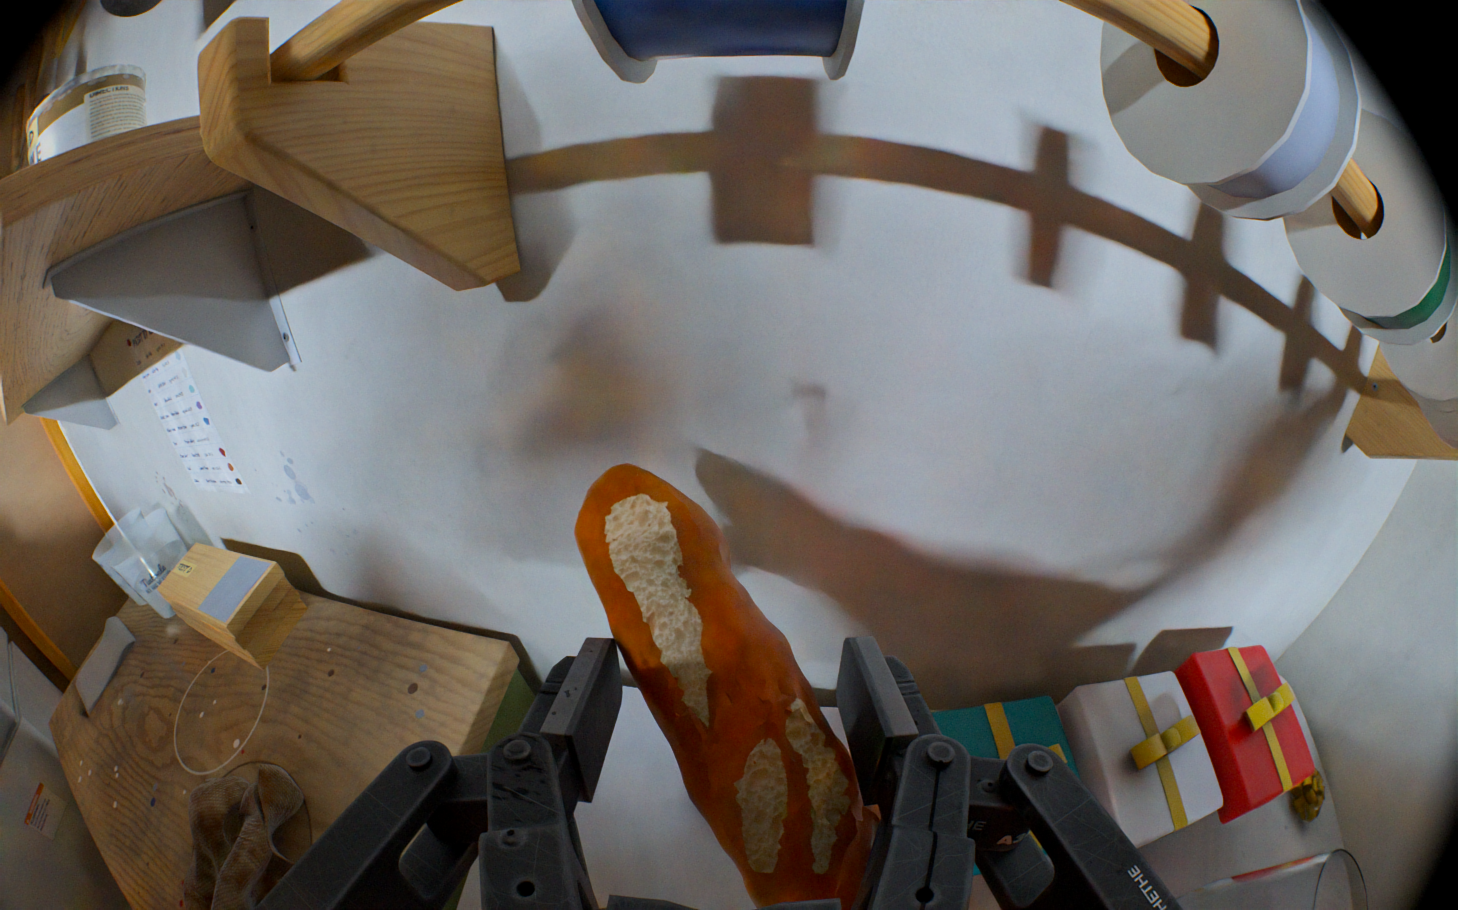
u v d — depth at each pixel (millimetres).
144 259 91
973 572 248
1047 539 221
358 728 288
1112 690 215
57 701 277
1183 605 230
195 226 115
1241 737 141
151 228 87
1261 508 158
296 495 310
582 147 136
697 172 140
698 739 95
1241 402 127
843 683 107
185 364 226
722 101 119
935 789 58
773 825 84
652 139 132
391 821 53
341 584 393
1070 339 148
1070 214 114
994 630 280
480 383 216
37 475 327
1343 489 109
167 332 121
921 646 302
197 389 244
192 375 234
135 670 285
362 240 165
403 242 109
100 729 205
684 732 96
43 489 352
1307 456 118
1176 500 180
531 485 258
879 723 77
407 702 311
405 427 243
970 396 179
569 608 334
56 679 353
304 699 302
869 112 112
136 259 86
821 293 165
